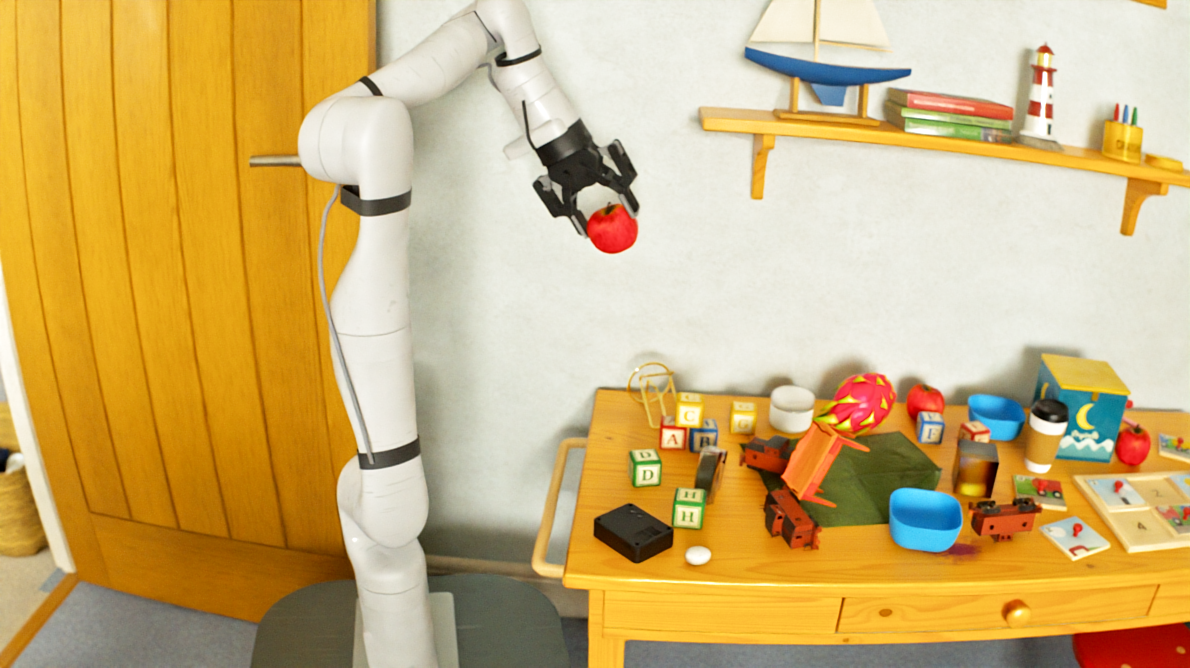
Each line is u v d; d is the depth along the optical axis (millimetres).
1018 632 1044
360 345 879
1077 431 1242
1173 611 1025
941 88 1287
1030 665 1522
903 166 1342
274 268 1307
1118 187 1316
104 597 1618
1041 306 1412
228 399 1408
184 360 1390
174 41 1178
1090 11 1206
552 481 1324
